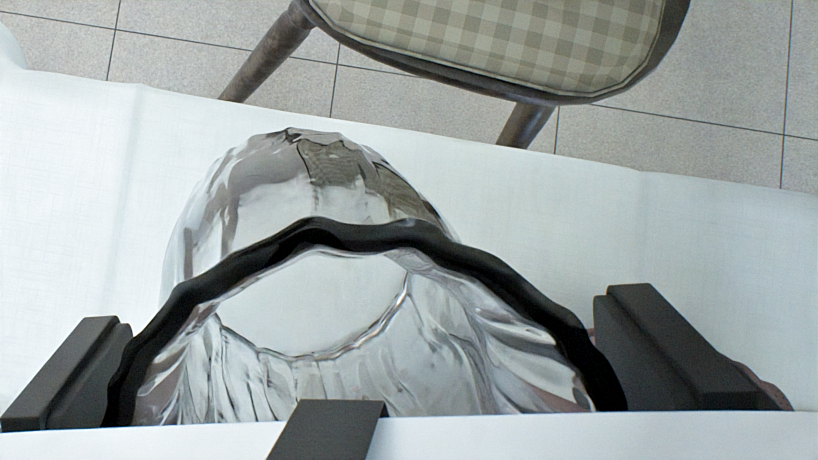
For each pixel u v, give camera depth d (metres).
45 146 0.601
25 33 1.386
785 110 1.383
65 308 0.586
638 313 0.119
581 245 0.596
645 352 0.111
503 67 0.898
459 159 0.603
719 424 0.066
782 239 0.598
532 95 0.916
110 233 0.592
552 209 0.599
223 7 1.395
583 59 0.896
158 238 0.593
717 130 1.378
